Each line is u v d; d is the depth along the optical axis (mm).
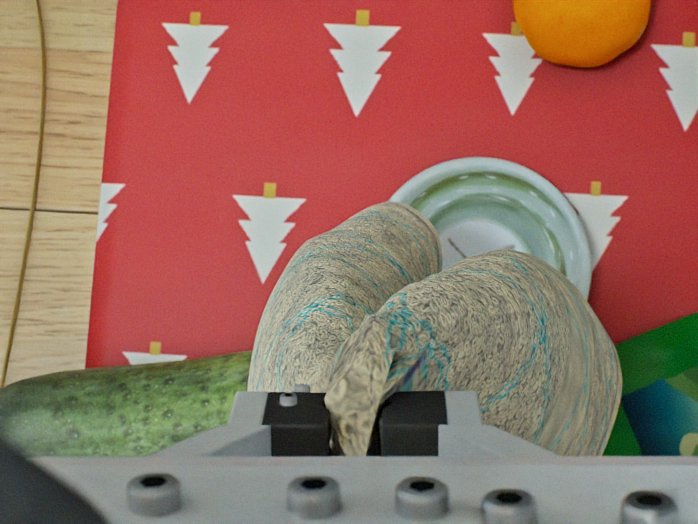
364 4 695
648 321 666
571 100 682
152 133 695
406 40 692
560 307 362
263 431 217
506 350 290
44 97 701
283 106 692
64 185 695
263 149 690
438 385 262
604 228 673
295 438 219
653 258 670
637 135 678
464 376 271
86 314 686
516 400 308
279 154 689
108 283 687
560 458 184
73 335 685
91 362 683
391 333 236
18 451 75
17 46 706
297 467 180
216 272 684
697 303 666
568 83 684
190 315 682
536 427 333
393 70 690
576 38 643
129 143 695
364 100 690
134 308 685
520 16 657
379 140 686
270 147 690
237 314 681
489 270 312
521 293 310
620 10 638
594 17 637
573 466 179
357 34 694
